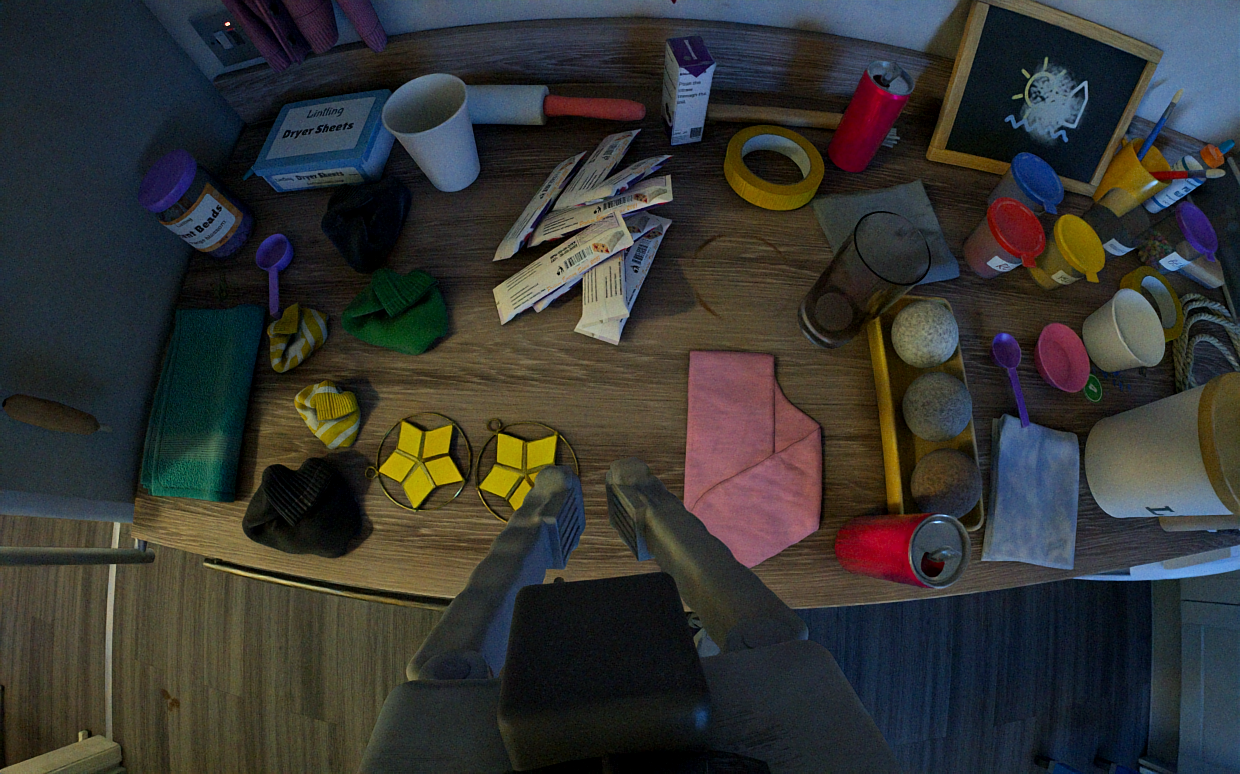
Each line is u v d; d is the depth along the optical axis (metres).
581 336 0.469
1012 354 0.448
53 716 1.096
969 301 0.473
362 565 0.416
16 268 0.291
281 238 0.498
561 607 0.085
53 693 1.121
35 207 0.301
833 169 0.519
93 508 0.406
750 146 0.514
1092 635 1.140
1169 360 0.449
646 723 0.062
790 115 0.518
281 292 0.494
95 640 1.188
